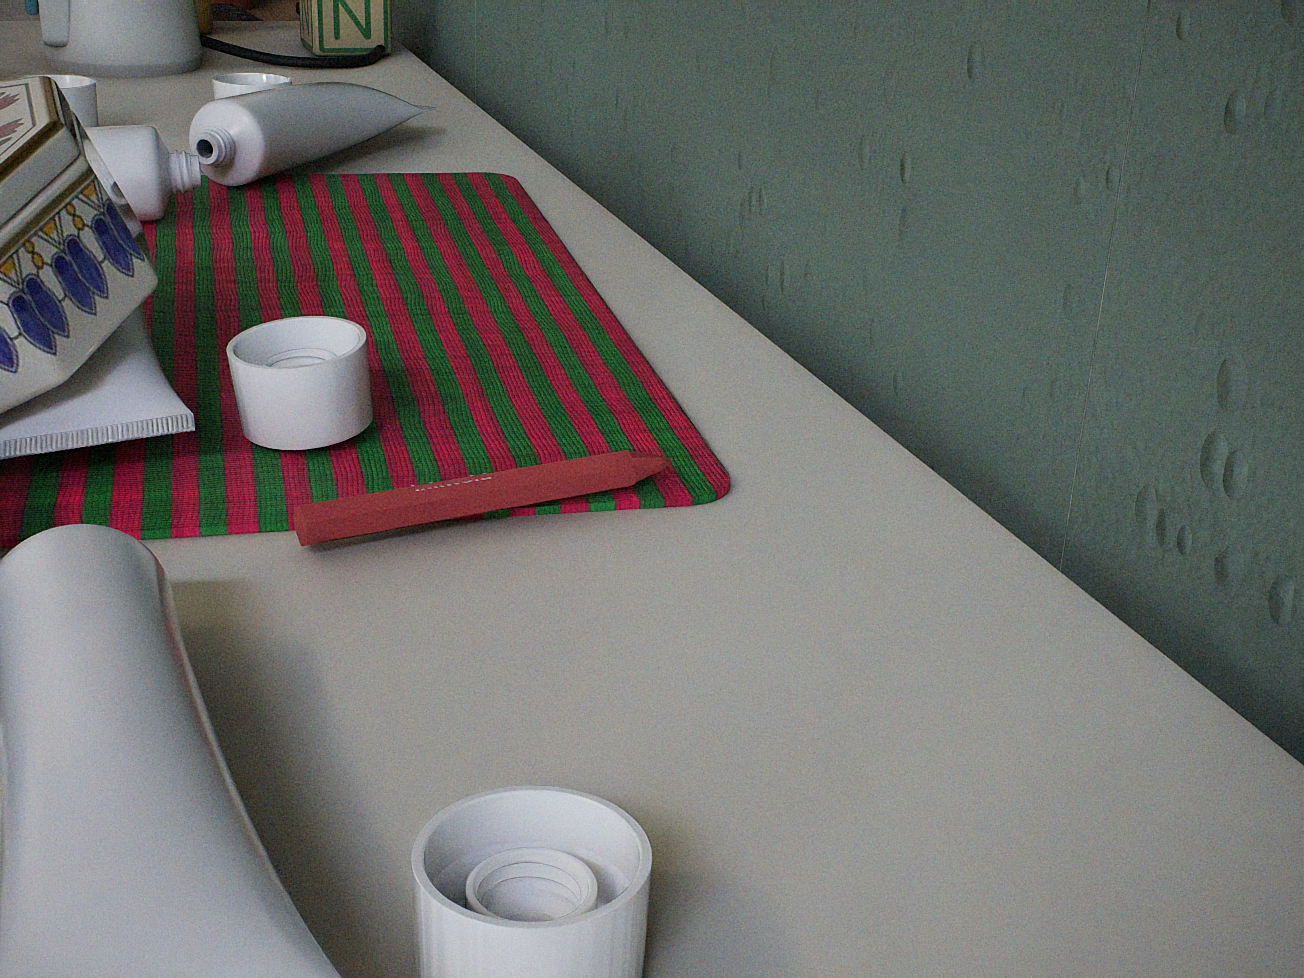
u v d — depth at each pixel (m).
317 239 0.551
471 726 0.289
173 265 0.517
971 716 0.299
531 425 0.411
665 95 0.593
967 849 0.263
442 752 0.281
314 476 0.377
